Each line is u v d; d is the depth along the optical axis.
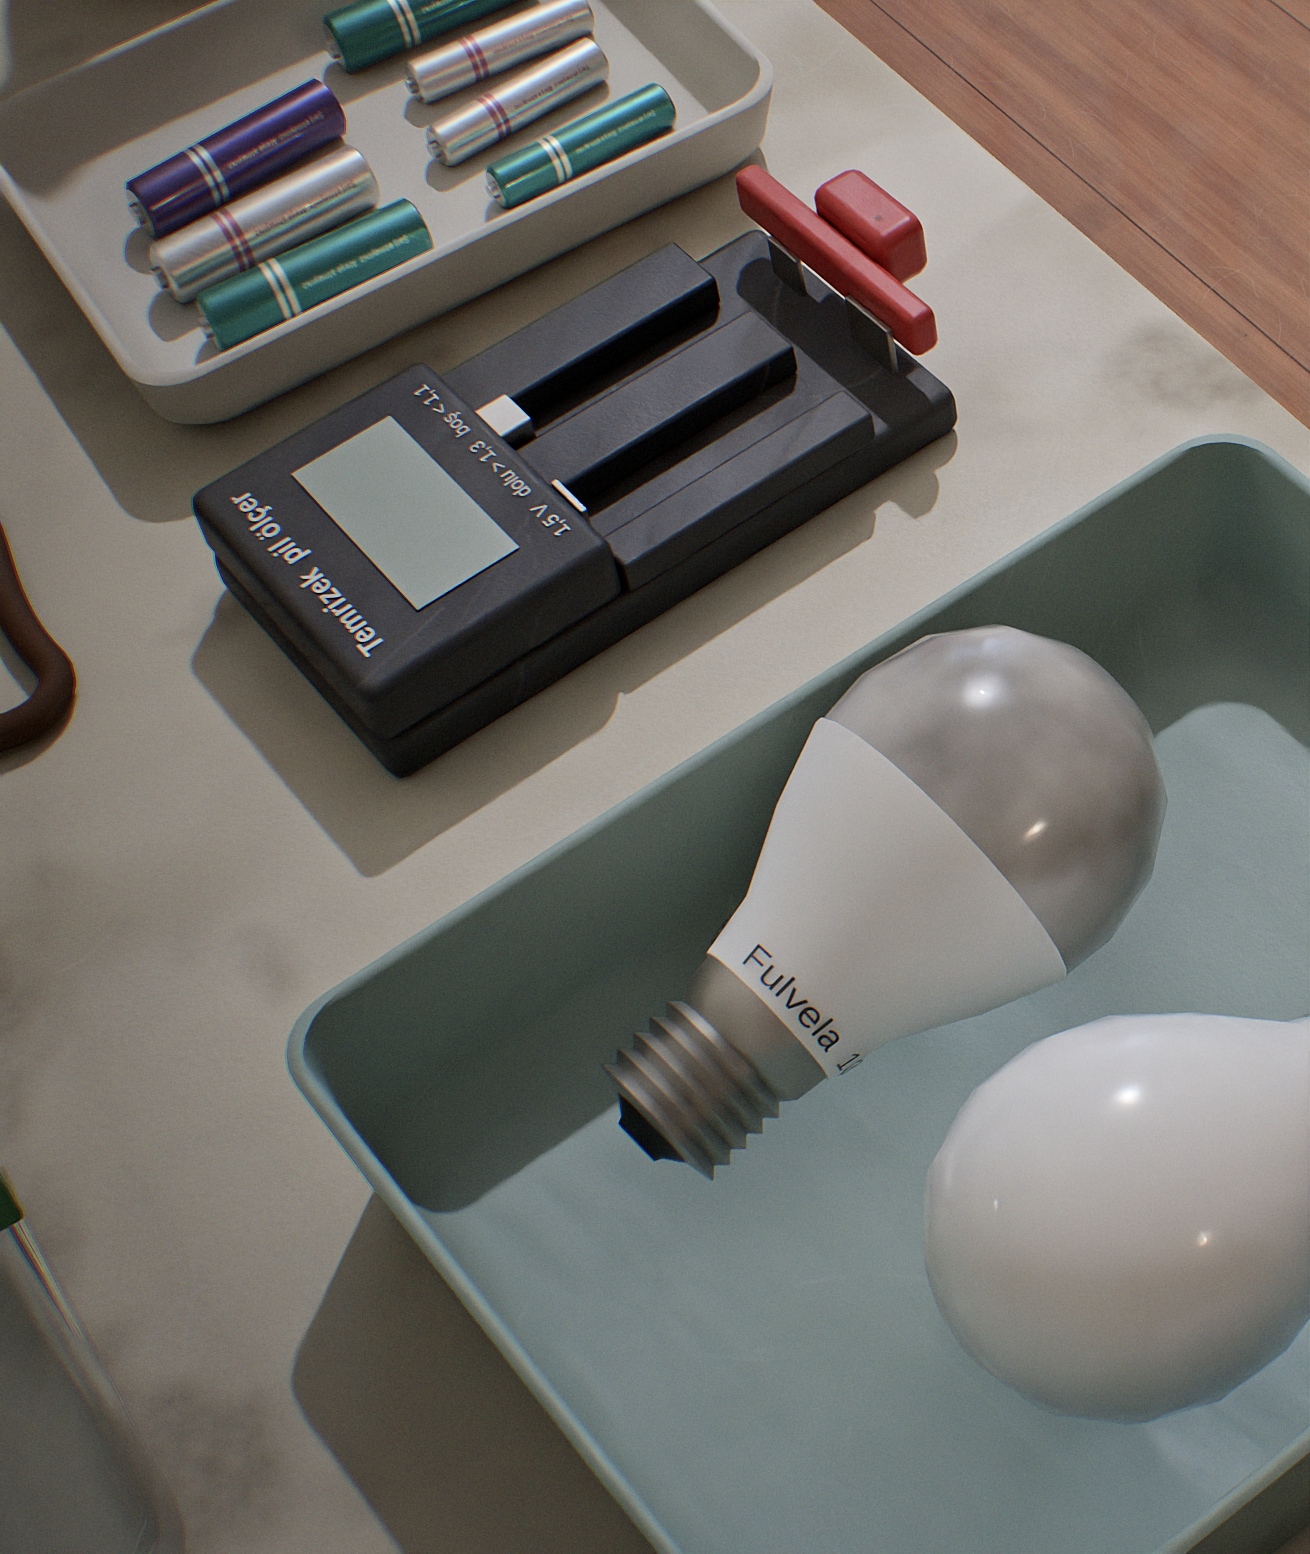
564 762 0.566
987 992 0.499
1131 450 0.613
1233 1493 0.427
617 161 0.639
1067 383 0.625
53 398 0.631
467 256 0.629
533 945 0.508
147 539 0.605
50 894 0.549
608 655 0.582
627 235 0.658
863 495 0.607
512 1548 0.467
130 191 0.648
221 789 0.564
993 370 0.628
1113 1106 0.443
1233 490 0.564
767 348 0.607
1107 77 1.858
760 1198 0.501
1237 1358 0.447
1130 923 0.535
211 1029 0.529
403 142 0.674
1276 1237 0.444
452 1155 0.508
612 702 0.575
